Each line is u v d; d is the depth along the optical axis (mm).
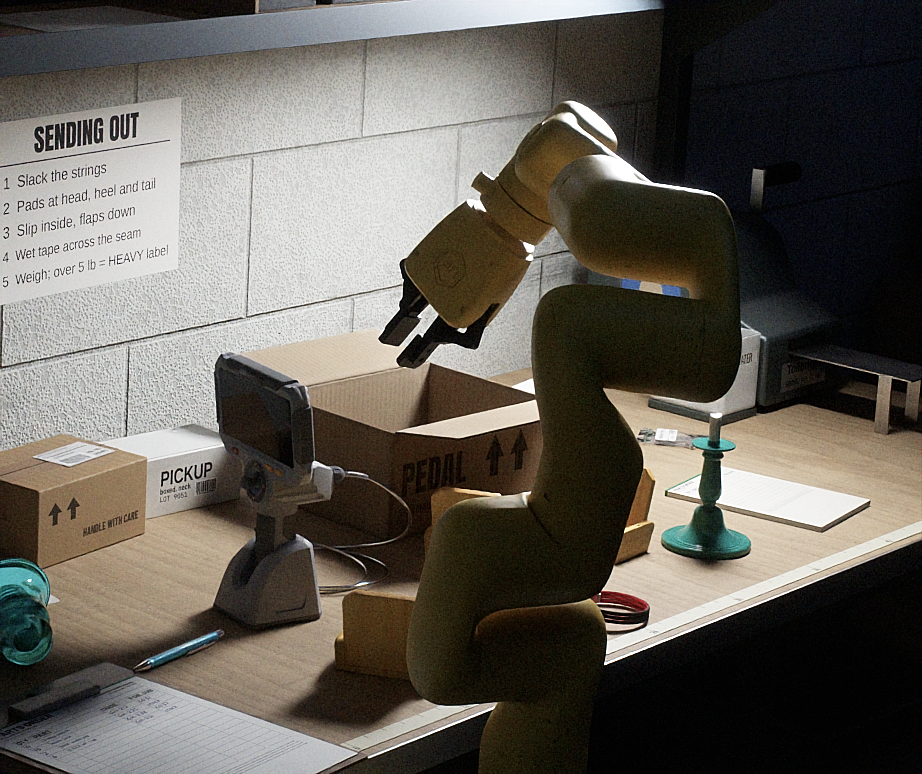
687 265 2279
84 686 2539
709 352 2206
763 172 3826
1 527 2904
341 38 3004
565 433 2193
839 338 3747
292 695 2575
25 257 3080
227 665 2643
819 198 4332
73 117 3097
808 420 3621
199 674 2617
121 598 2816
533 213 2621
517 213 2622
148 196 3209
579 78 3803
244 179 3331
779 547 3085
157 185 3217
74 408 3184
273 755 2422
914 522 3201
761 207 3837
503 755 2340
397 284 3585
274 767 2396
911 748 3459
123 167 3170
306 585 2770
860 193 4423
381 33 3052
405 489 3039
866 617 4523
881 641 4509
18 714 2476
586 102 3825
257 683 2601
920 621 4453
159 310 3261
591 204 2276
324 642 2718
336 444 3078
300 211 3418
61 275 3126
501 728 2353
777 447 3486
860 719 3529
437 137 3593
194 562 2938
